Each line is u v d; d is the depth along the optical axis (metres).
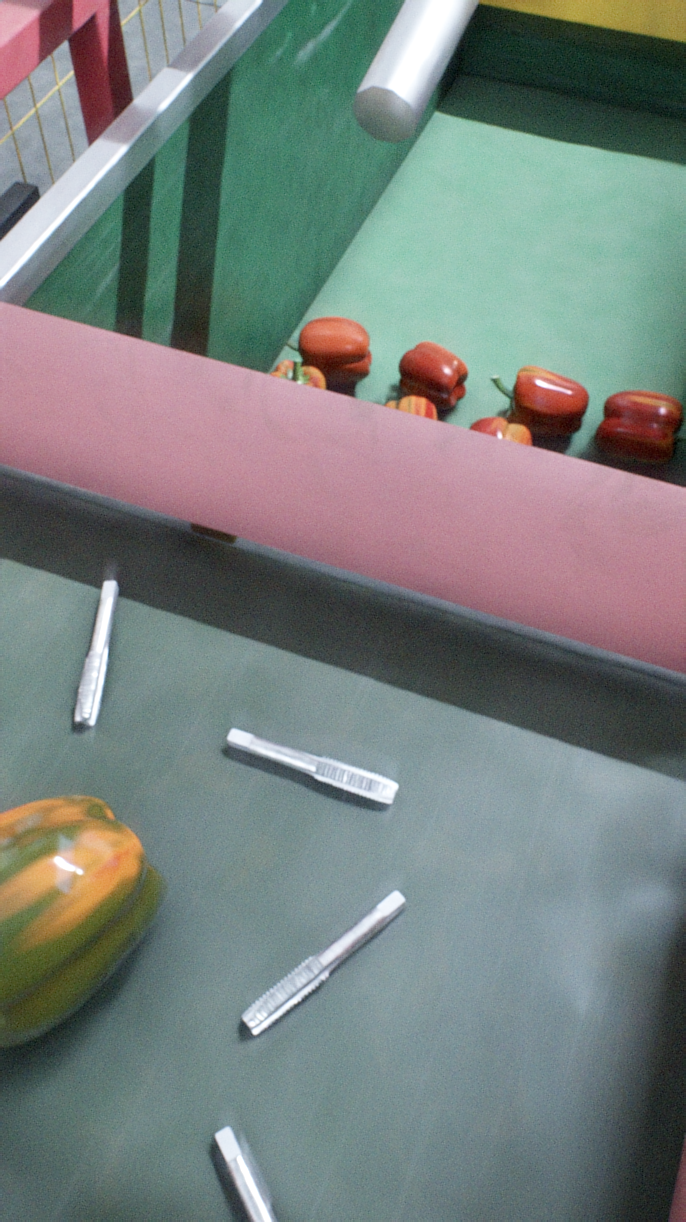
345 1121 0.429
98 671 0.542
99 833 0.428
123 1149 0.423
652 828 0.501
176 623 0.568
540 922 0.475
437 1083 0.437
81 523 0.608
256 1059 0.442
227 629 0.565
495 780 0.515
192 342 1.233
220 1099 0.434
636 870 0.489
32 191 1.166
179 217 1.117
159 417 0.545
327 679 0.548
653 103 1.842
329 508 0.549
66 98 2.727
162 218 1.085
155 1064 0.441
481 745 0.526
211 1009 0.454
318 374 1.368
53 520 0.609
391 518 0.538
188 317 1.205
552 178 1.750
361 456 0.512
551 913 0.478
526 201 1.713
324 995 0.457
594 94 1.867
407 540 0.546
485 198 1.719
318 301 1.570
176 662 0.554
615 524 0.486
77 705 0.532
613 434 1.330
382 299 1.577
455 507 0.515
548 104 1.873
